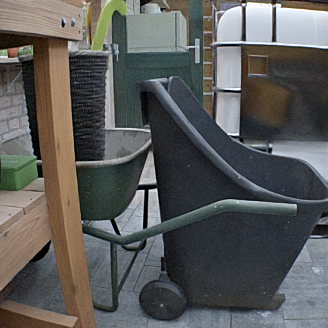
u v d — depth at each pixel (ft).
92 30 10.636
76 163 3.047
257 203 2.643
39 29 1.870
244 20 4.494
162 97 2.822
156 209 6.673
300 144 4.902
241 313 3.628
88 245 5.269
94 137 3.685
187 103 4.412
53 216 2.531
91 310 3.079
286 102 4.663
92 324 3.095
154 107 2.976
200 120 4.441
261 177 4.485
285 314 3.526
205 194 3.111
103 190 3.337
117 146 4.755
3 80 4.914
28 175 2.651
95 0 10.323
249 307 3.677
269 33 4.542
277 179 4.438
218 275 3.427
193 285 3.540
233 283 3.421
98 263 4.758
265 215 3.028
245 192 3.005
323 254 4.730
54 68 2.261
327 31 4.353
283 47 4.458
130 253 5.046
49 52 2.171
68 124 2.549
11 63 4.409
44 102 2.277
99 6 10.360
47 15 1.942
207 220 3.207
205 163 3.001
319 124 4.647
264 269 3.273
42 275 4.389
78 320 2.798
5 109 5.041
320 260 4.577
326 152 4.849
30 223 2.279
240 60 4.745
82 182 3.241
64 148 2.499
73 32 2.343
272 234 3.089
